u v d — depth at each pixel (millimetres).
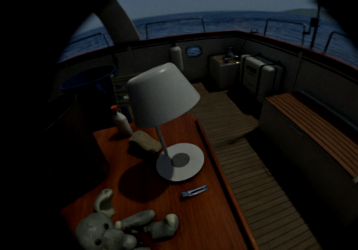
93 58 2242
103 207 334
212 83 2965
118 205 471
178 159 589
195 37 2567
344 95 1241
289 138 1360
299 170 1318
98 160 514
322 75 1409
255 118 2041
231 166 1469
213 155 591
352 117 1215
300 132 1211
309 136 1116
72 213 440
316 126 1192
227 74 2566
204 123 2004
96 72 1696
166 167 563
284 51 1806
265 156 1544
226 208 458
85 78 1655
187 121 803
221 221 430
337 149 995
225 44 2805
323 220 1037
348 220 877
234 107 2271
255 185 1308
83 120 453
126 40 2272
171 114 342
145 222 381
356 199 811
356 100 1139
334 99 1352
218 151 1622
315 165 1126
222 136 1798
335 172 956
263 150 1607
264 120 1686
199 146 661
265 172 1402
